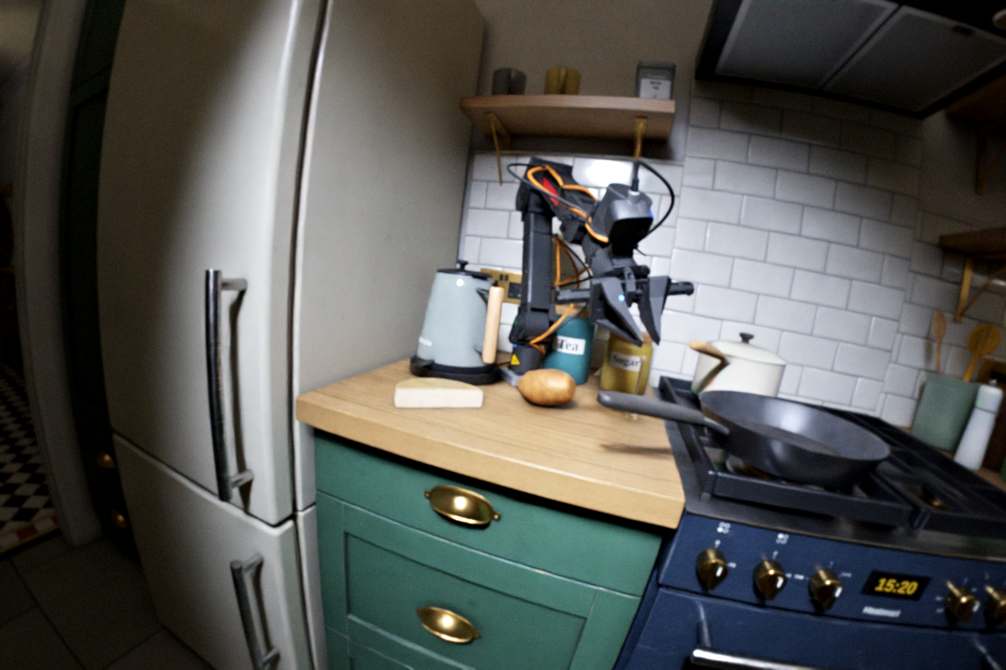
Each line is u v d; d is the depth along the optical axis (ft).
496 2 3.041
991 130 1.800
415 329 3.026
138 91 1.800
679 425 2.017
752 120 2.540
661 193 2.887
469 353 2.356
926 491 1.336
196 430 1.973
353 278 2.189
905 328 2.360
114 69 1.890
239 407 1.792
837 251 2.483
